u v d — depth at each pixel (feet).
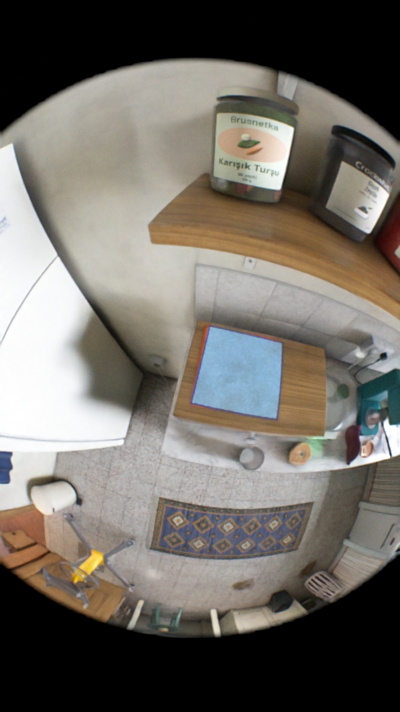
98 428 2.794
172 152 0.599
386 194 0.179
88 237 1.259
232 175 0.395
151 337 2.893
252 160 0.321
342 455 1.546
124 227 1.157
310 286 1.276
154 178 0.774
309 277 1.201
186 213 0.408
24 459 2.473
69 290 1.667
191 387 1.368
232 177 0.402
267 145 0.257
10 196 0.463
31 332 1.251
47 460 3.342
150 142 0.530
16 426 1.057
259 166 0.335
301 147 0.388
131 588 1.428
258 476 3.801
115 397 3.382
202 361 1.449
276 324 1.847
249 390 1.347
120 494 3.513
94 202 0.932
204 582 1.985
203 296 1.740
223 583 1.919
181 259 1.393
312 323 1.653
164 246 1.296
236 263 1.310
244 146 0.283
